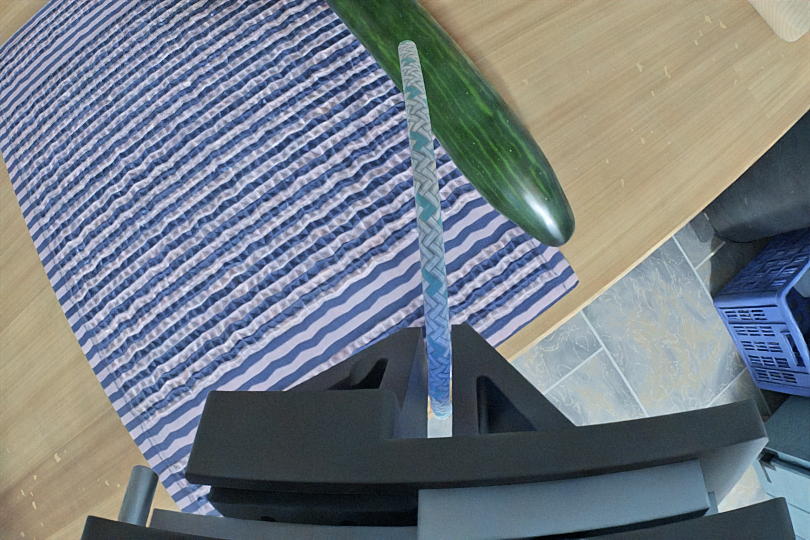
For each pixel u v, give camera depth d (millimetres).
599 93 282
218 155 276
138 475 76
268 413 79
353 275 269
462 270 269
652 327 1175
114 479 261
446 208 272
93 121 278
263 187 274
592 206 275
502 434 71
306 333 267
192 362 265
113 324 267
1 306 270
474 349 117
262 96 279
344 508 76
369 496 77
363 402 79
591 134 279
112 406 265
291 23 283
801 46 287
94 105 279
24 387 266
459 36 285
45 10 288
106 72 281
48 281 272
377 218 272
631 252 273
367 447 73
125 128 278
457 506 66
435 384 123
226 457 73
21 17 291
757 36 287
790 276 908
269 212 272
